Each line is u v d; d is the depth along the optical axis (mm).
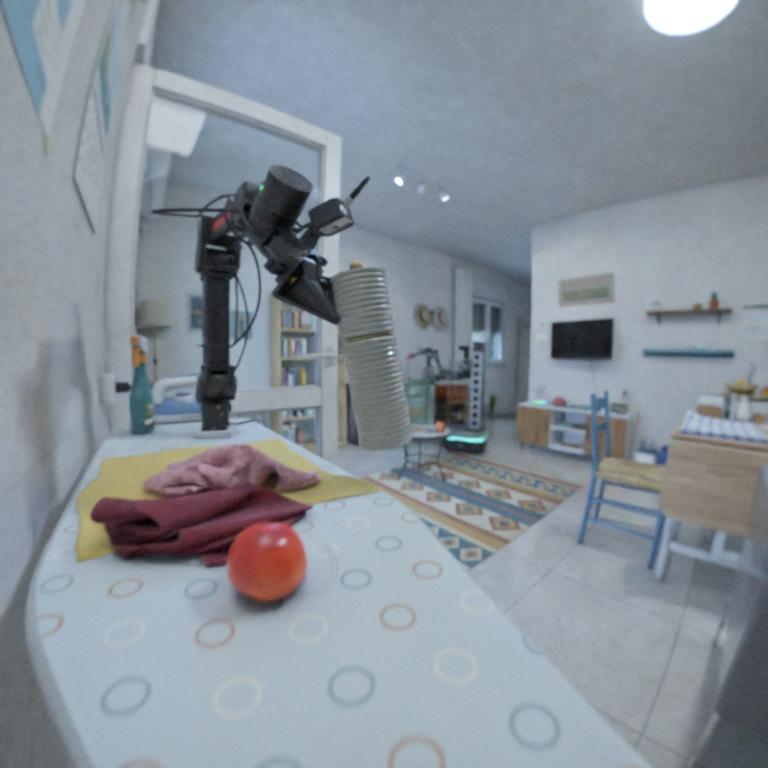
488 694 135
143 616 174
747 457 928
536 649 161
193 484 380
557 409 3297
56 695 109
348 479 440
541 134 2072
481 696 134
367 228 4095
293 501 358
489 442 4079
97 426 737
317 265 413
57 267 412
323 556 263
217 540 258
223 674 142
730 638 527
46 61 229
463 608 200
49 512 338
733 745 497
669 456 1158
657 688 746
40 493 318
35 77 217
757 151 1650
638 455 2729
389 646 170
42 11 182
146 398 663
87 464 589
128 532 246
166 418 816
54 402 406
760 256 2012
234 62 1467
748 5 742
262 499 364
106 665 133
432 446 3893
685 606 1069
